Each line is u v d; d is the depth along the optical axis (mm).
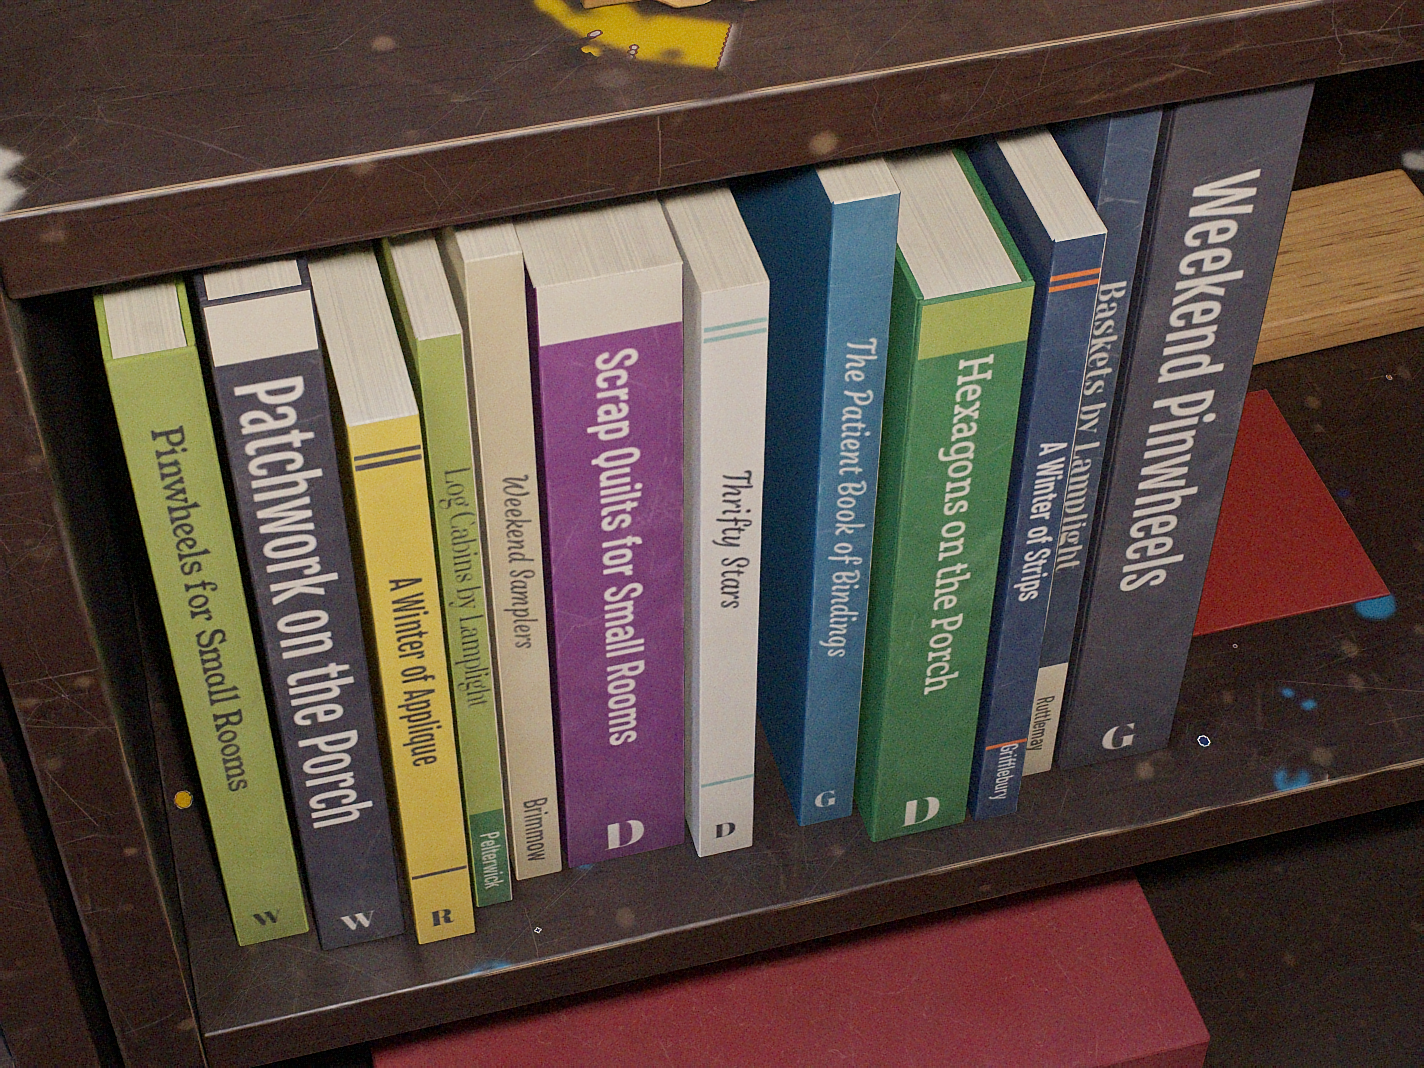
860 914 765
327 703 660
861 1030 969
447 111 523
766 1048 964
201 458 597
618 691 705
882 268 610
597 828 748
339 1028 734
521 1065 958
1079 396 645
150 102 525
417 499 608
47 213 502
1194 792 779
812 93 532
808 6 549
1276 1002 1113
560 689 697
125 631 749
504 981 739
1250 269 644
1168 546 717
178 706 801
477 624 658
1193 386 671
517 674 687
